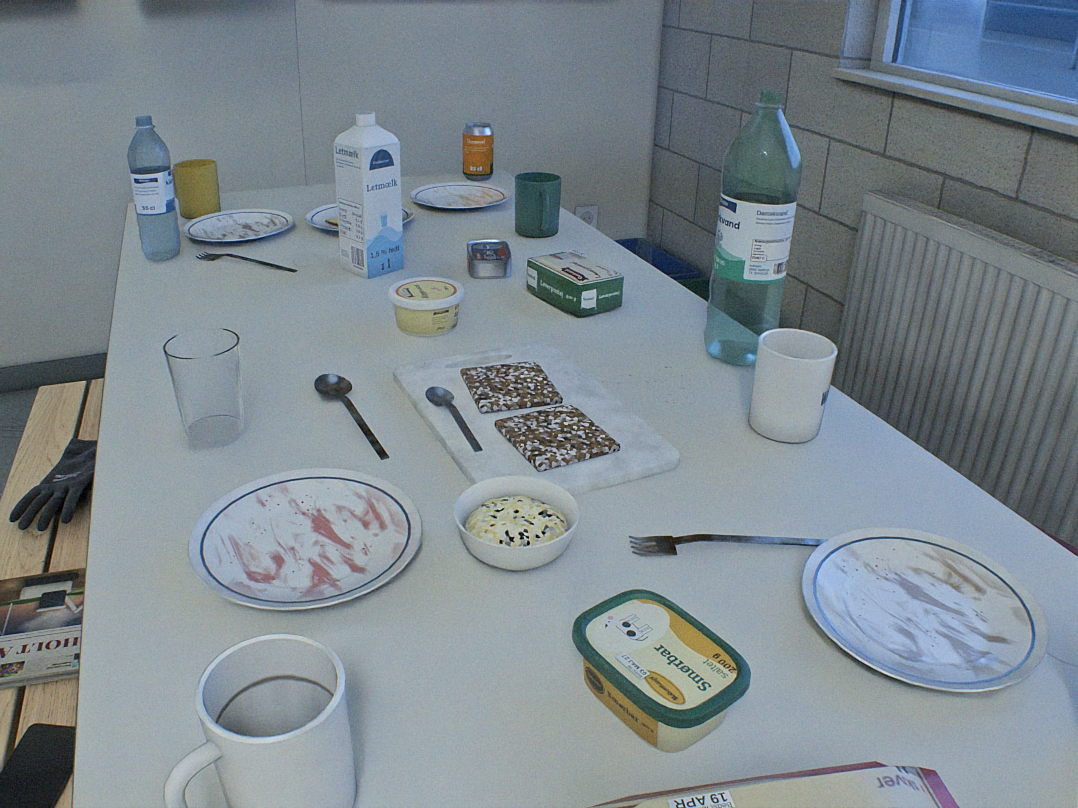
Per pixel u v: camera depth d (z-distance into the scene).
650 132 2.947
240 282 1.246
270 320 1.121
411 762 0.515
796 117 2.249
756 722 0.550
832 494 0.792
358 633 0.615
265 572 0.663
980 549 0.718
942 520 0.757
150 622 0.613
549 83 2.734
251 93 2.407
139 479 0.780
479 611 0.641
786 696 0.570
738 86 2.463
